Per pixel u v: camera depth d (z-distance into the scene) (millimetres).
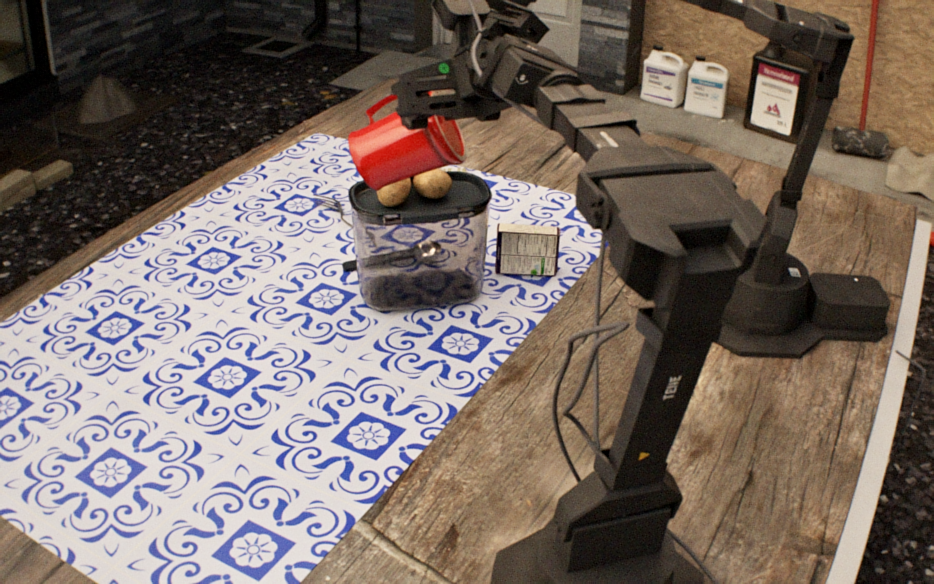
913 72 3786
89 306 1237
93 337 1175
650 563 776
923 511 2100
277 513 925
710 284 556
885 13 3711
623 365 1151
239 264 1336
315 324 1212
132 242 1389
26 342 1160
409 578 860
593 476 723
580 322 1229
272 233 1415
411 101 891
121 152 3834
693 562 877
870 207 1556
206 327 1200
